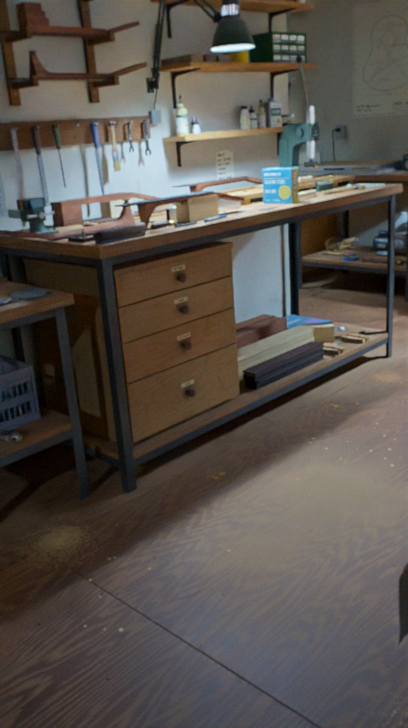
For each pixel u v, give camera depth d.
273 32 3.372
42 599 1.984
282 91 3.769
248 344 3.535
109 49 2.937
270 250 3.939
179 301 2.588
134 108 3.085
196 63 3.006
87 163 2.961
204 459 2.749
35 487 2.625
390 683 1.604
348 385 3.402
